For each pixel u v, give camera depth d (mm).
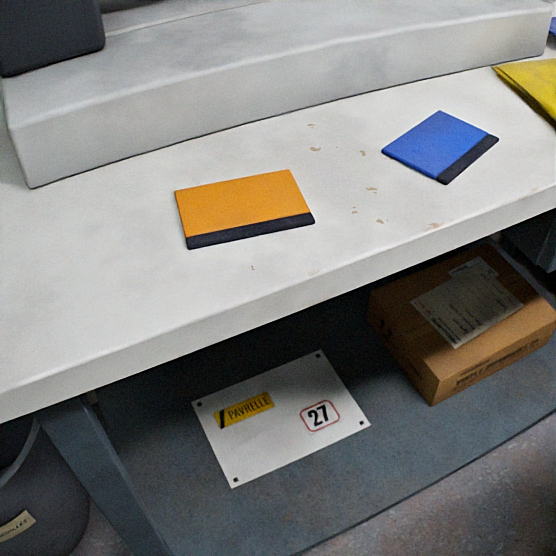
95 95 472
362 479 1073
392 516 1175
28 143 463
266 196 477
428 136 538
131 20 585
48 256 439
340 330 1321
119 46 539
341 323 1335
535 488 1200
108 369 388
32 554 993
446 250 483
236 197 476
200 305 404
